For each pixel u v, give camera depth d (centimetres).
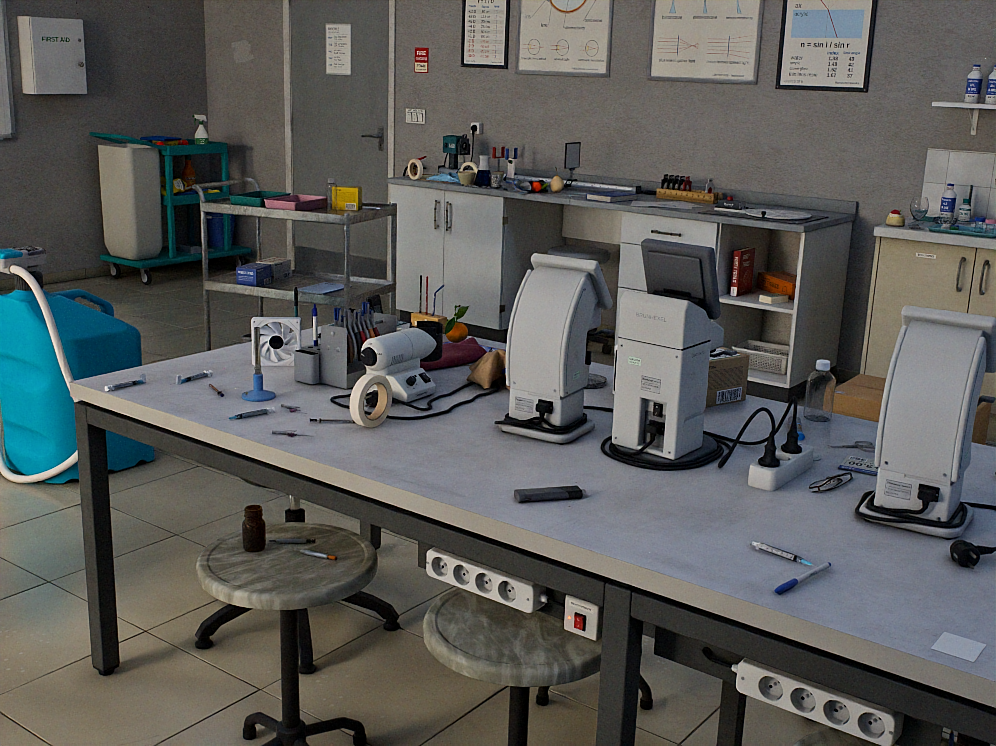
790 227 510.3
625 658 184.2
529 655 199.8
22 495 398.0
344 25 733.6
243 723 267.4
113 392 259.5
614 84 623.6
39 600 323.2
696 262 217.5
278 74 778.2
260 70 788.0
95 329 405.6
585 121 639.2
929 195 533.3
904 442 193.5
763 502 206.7
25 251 394.8
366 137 740.9
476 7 668.1
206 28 812.9
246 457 235.2
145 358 579.0
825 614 164.9
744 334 578.9
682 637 187.1
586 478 215.7
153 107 792.0
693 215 538.1
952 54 516.5
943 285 481.8
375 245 754.5
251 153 809.6
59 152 741.5
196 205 836.6
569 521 195.2
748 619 168.5
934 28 519.0
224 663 293.3
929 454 191.7
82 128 751.5
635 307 220.2
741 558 182.8
